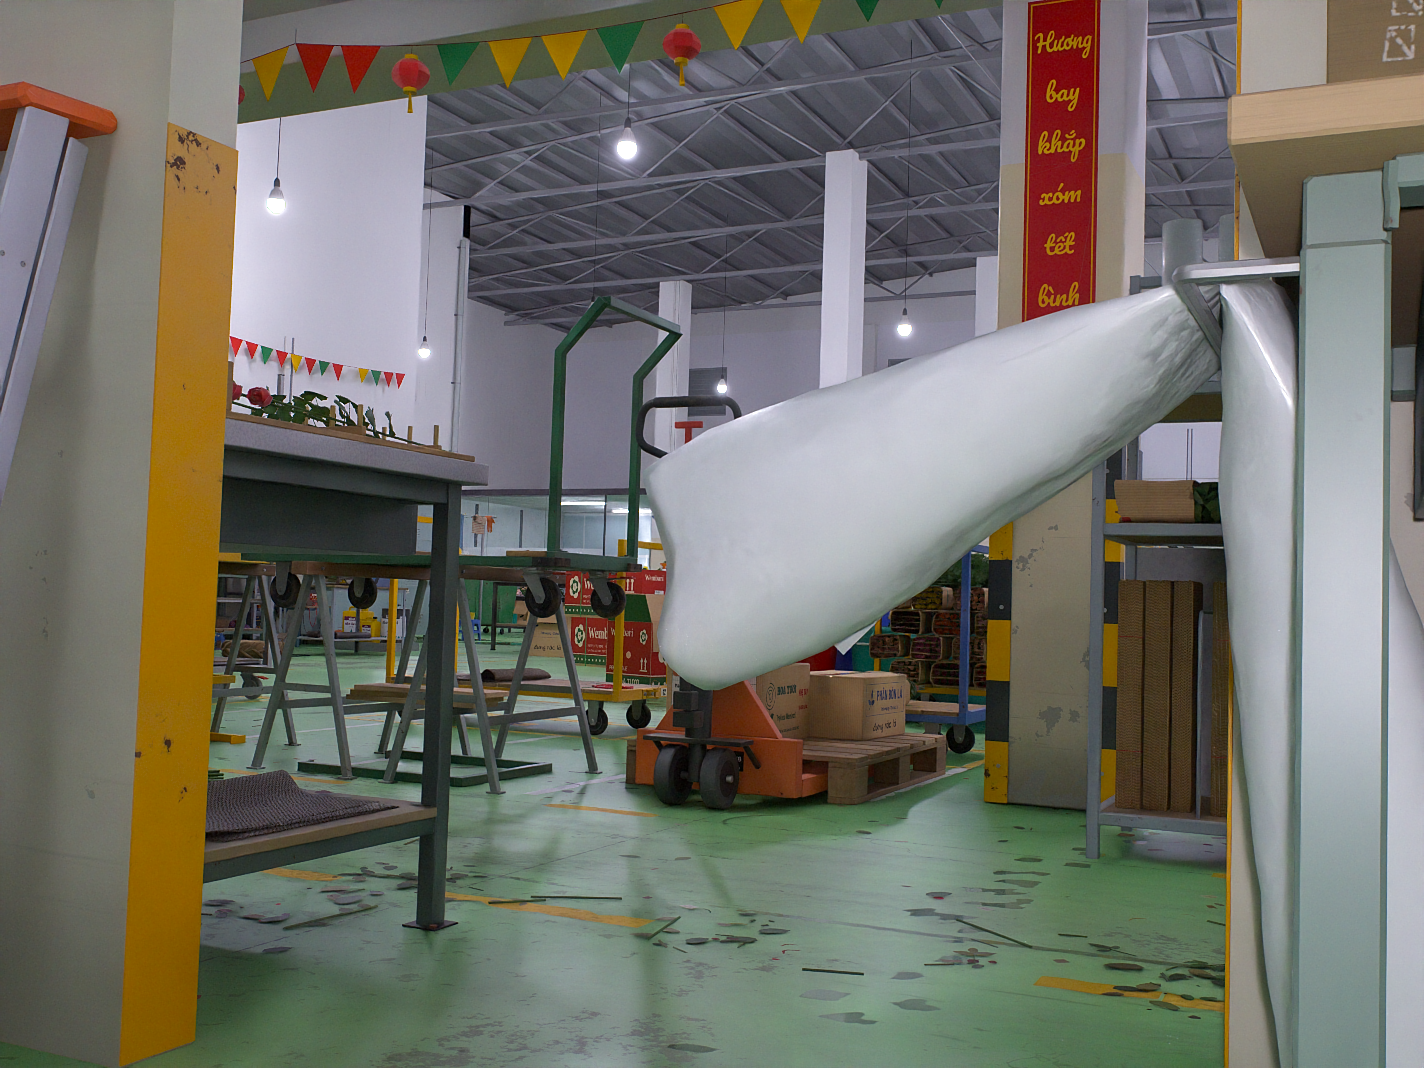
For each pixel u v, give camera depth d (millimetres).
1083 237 4471
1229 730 1232
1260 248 1246
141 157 1849
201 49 1882
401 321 17535
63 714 1850
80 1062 1791
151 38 1854
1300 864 671
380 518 2615
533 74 5839
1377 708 661
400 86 5444
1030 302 4532
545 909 2752
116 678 1812
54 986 1827
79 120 1814
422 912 2580
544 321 33696
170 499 1834
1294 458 1224
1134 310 4069
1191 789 3590
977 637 7397
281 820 2334
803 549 33640
